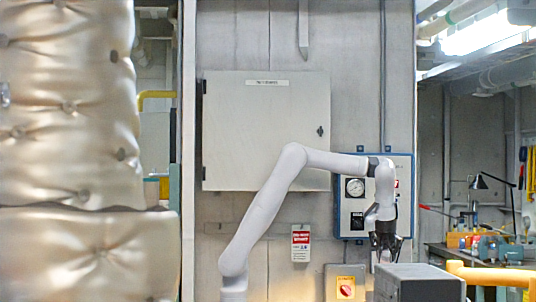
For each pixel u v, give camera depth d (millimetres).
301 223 3965
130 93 1508
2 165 1379
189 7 3580
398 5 4081
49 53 1399
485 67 6170
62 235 1356
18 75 1387
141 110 4777
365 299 4058
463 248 7490
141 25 5676
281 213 4042
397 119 4074
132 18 1531
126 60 1518
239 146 3755
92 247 1380
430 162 8451
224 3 4038
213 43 4034
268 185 3608
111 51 1471
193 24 3580
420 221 8470
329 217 4053
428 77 7063
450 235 7788
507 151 8466
